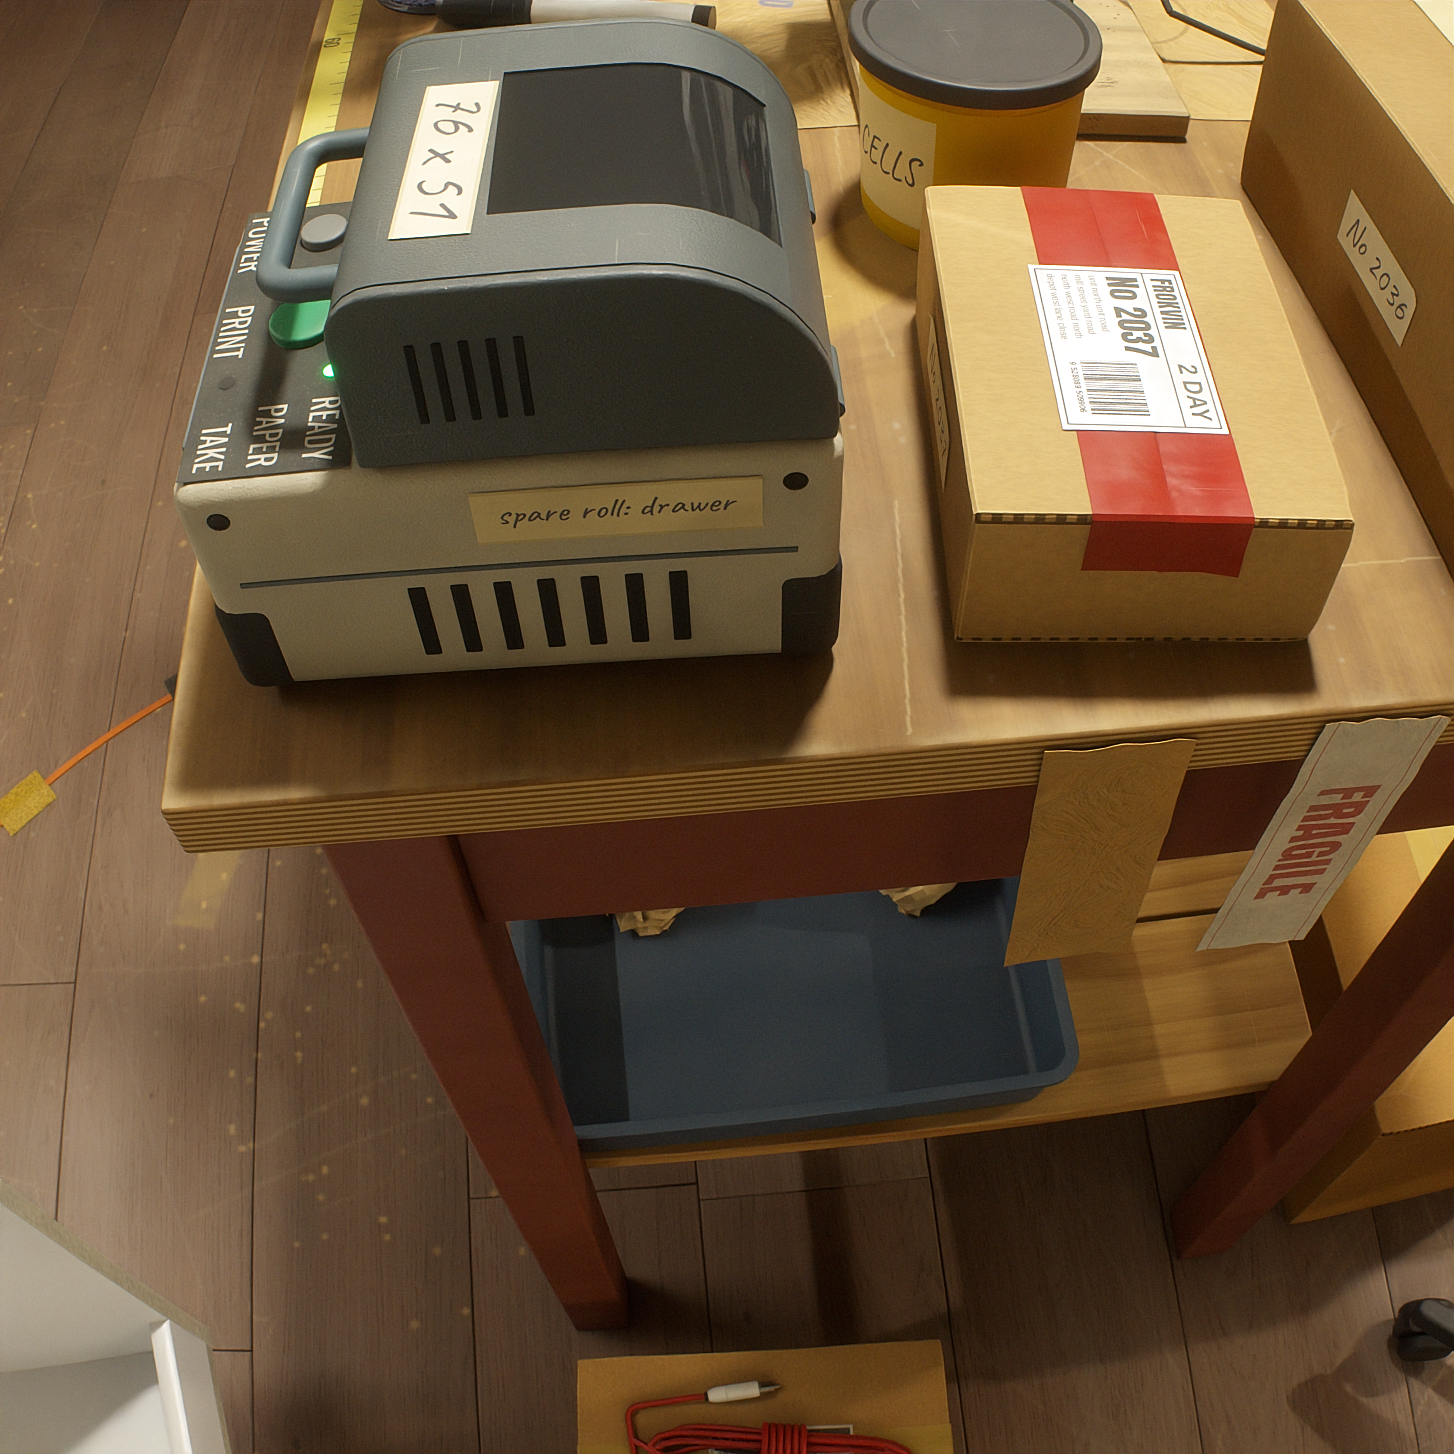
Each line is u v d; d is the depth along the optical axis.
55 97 2.230
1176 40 0.667
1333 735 0.456
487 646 0.442
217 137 2.108
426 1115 1.273
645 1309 1.177
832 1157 1.248
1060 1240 1.200
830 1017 1.005
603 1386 1.011
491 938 0.612
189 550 1.635
